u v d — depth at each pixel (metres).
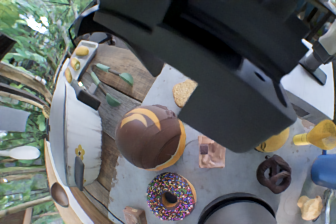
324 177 0.229
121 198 0.204
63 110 0.084
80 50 0.237
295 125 0.312
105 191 0.198
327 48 0.279
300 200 0.248
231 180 0.257
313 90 0.404
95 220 0.236
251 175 0.265
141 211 0.199
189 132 0.272
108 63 0.288
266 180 0.251
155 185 0.193
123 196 0.207
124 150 0.118
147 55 0.086
